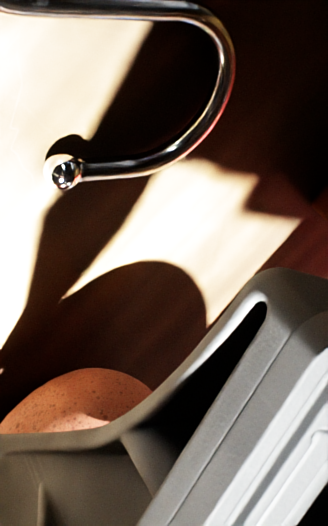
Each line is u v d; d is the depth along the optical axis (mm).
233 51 190
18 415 215
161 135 203
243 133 216
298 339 108
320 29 207
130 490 157
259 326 120
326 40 210
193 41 191
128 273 228
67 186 188
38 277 213
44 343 229
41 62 175
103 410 205
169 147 200
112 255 221
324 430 114
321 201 243
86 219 208
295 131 225
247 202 233
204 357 122
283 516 120
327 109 226
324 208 242
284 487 117
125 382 213
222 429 115
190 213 225
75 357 239
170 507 120
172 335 255
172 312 248
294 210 246
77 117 188
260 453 110
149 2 172
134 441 138
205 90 201
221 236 237
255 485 117
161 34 185
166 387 130
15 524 187
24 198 195
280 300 112
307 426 112
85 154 196
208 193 224
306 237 256
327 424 113
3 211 194
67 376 217
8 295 212
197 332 260
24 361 230
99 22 176
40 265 211
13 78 174
